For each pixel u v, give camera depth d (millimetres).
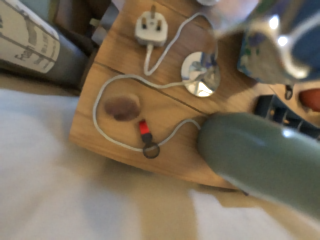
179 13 141
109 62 140
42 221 68
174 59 153
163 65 153
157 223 107
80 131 150
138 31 117
